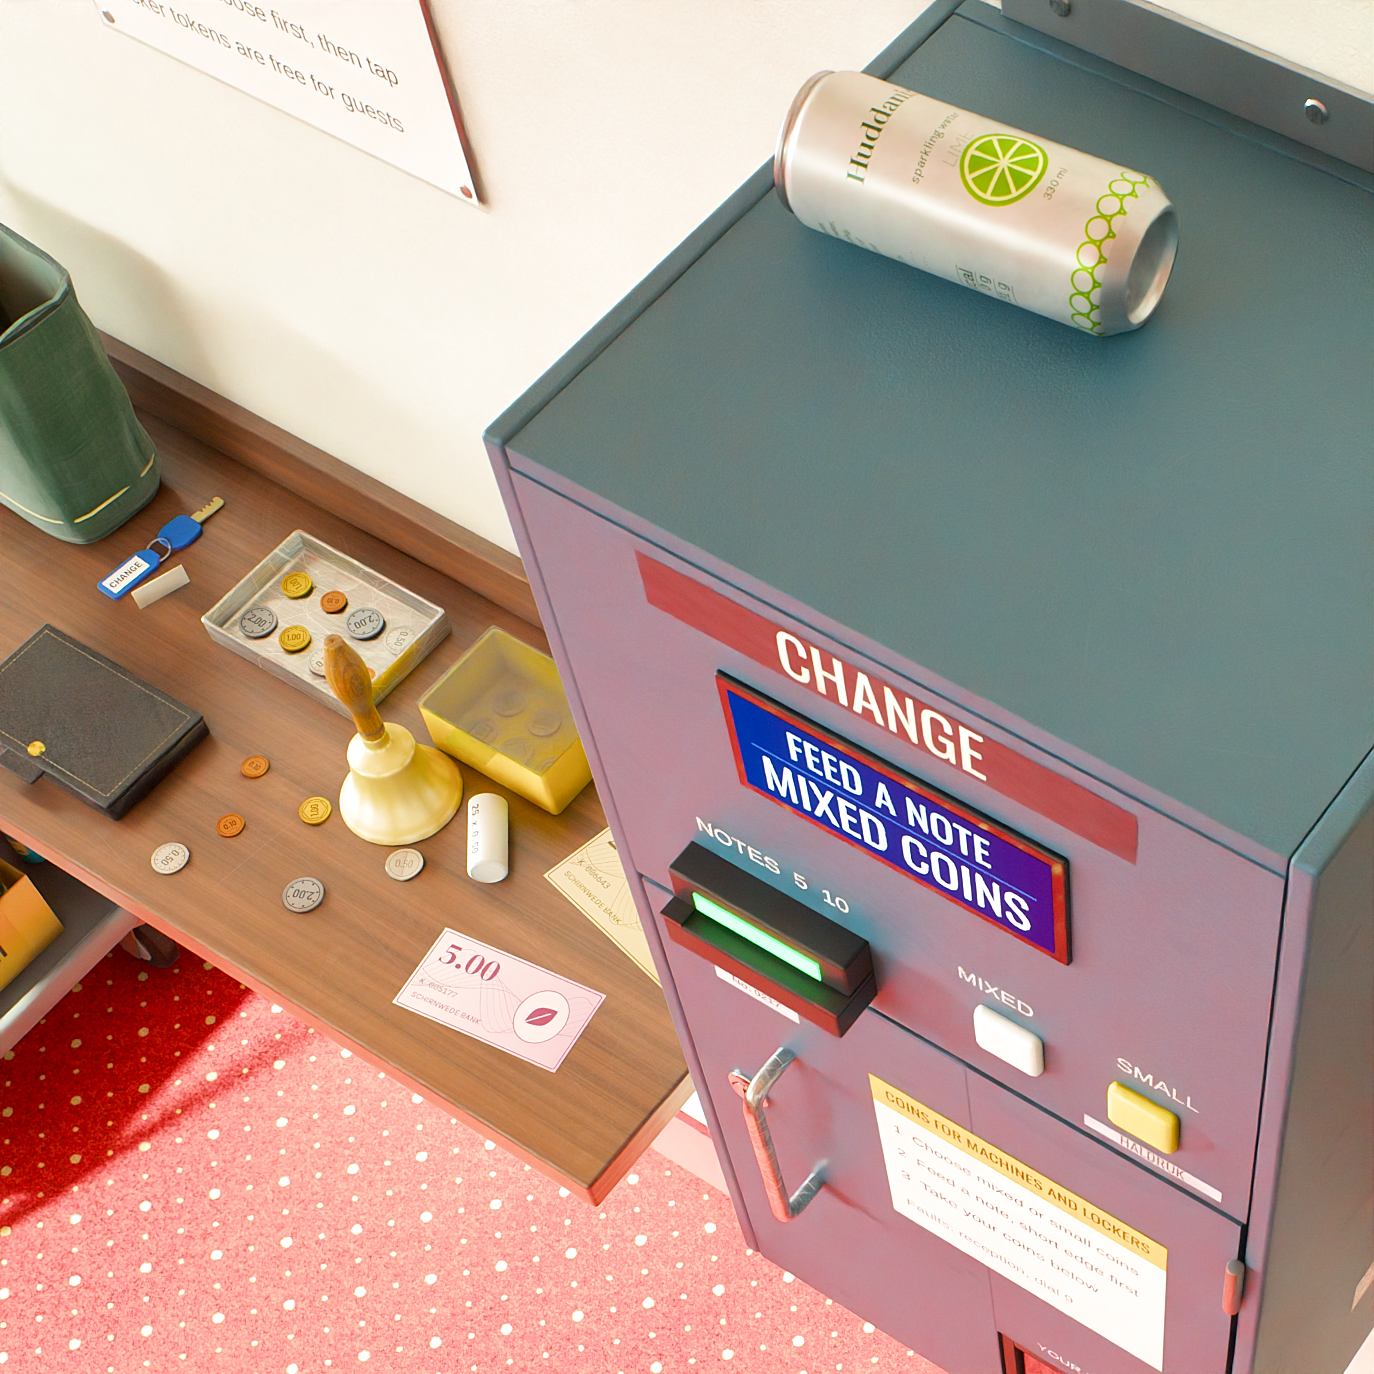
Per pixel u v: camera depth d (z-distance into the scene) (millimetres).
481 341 1430
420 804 1562
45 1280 2436
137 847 1573
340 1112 2525
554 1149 1458
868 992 1042
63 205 1617
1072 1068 993
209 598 1676
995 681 808
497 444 866
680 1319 2402
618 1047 1492
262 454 1702
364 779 1539
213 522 1710
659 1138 2455
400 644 1645
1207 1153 980
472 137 1269
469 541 1631
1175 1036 914
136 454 1685
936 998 1019
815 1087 1189
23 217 1668
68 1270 2441
